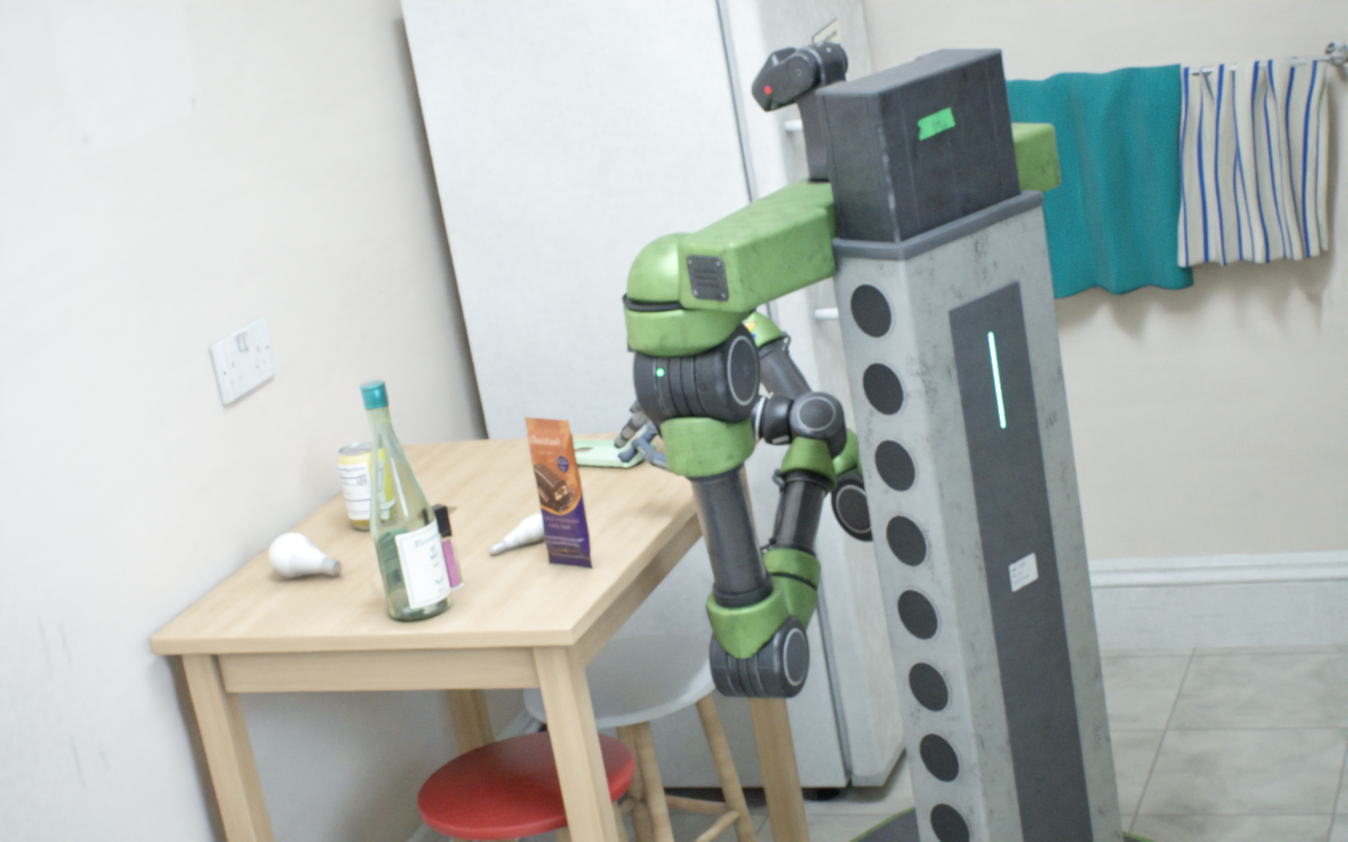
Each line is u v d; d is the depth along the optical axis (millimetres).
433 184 3968
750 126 3649
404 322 3849
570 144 3756
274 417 3465
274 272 3486
